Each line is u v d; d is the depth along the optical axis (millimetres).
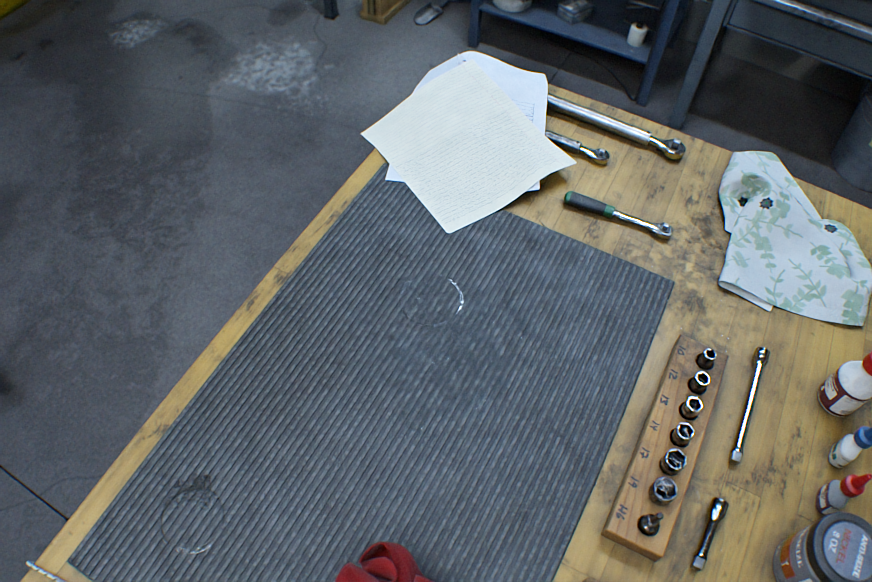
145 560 579
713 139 2258
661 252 804
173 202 2047
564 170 883
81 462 1545
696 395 666
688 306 757
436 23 2639
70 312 1801
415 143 894
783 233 802
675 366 686
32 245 1943
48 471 1528
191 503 614
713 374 680
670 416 652
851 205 861
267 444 651
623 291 764
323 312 743
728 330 738
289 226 1991
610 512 611
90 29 2642
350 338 724
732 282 762
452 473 636
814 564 513
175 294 1842
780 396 689
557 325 736
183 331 1771
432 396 684
